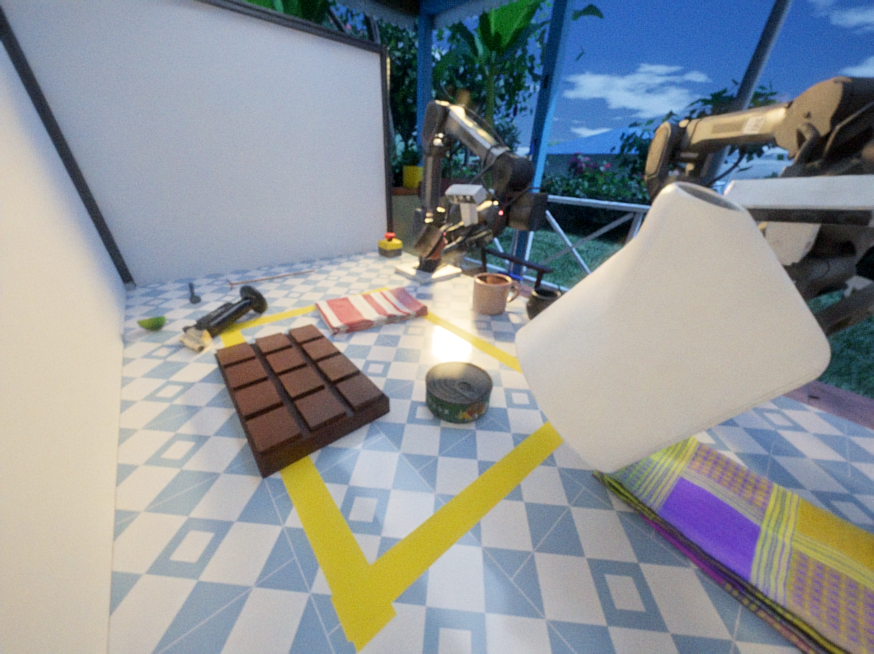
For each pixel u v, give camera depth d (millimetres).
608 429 225
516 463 371
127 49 650
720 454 375
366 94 988
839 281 249
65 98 624
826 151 280
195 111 752
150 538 283
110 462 333
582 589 262
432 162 813
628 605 254
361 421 406
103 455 324
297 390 417
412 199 2111
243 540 285
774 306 161
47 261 376
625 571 276
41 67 593
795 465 387
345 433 395
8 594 163
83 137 658
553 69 2395
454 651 226
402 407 448
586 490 344
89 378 364
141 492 321
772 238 264
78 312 410
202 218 844
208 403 439
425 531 298
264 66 801
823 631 230
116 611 237
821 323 236
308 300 772
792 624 240
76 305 413
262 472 334
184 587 252
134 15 638
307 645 225
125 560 267
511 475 357
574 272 3934
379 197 1161
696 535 290
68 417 286
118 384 454
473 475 355
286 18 778
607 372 218
